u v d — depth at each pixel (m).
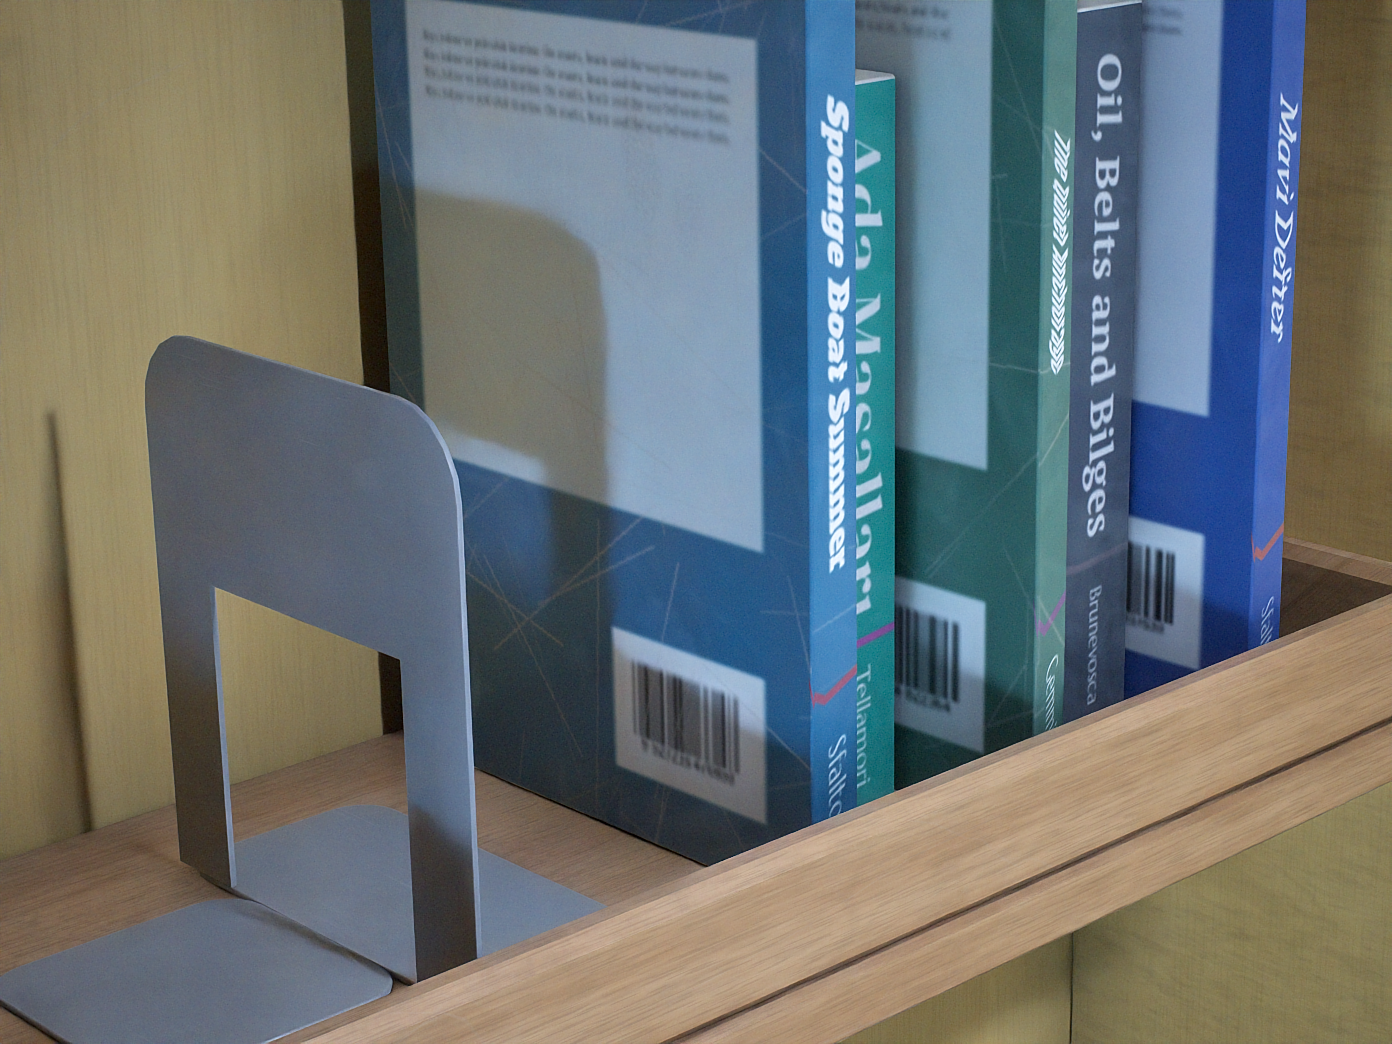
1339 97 0.895
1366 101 0.888
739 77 0.649
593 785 0.746
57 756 0.742
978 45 0.685
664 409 0.693
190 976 0.663
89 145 0.712
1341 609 0.834
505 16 0.705
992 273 0.698
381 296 0.783
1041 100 0.675
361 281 0.777
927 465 0.728
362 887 0.709
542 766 0.761
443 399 0.758
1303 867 0.972
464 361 0.748
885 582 0.739
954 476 0.722
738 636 0.691
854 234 0.654
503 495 0.748
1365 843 0.950
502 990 0.588
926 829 0.671
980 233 0.698
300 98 0.751
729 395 0.675
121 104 0.715
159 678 0.759
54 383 0.719
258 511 0.663
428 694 0.629
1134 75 0.758
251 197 0.747
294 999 0.651
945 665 0.739
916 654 0.746
